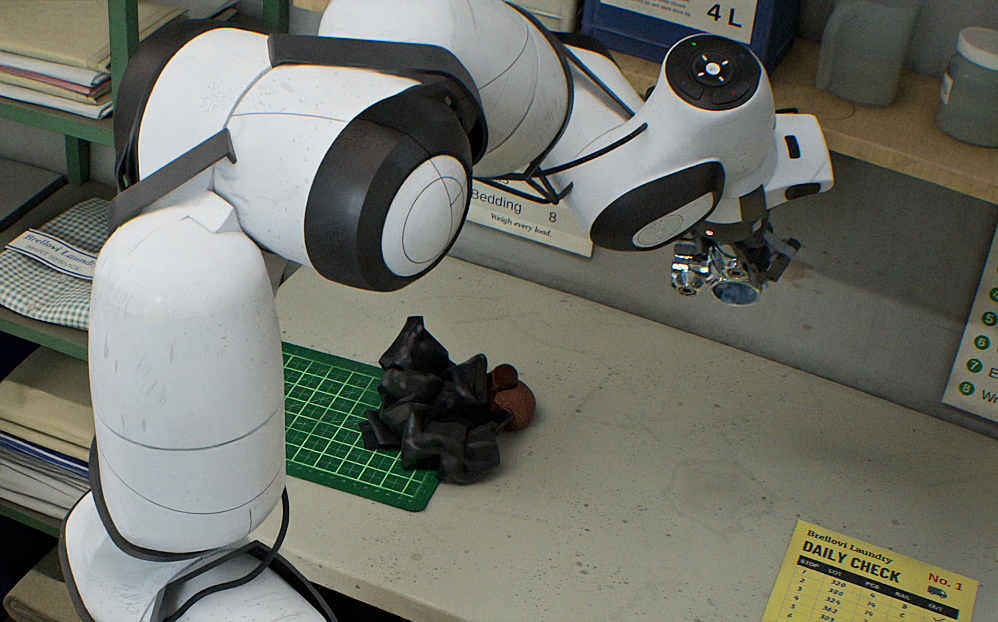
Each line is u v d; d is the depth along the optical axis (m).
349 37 0.829
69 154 2.189
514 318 1.874
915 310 1.675
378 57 0.801
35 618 2.372
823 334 1.762
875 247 1.658
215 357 0.806
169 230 0.799
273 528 1.590
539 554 1.559
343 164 0.753
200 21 0.843
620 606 1.503
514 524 1.593
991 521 1.595
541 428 1.713
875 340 1.728
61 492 2.156
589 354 1.819
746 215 1.170
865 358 1.749
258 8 1.906
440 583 1.529
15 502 2.198
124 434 0.846
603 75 1.107
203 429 0.831
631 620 1.488
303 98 0.776
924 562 1.547
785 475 1.653
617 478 1.648
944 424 1.724
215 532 0.884
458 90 0.837
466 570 1.542
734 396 1.760
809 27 1.545
